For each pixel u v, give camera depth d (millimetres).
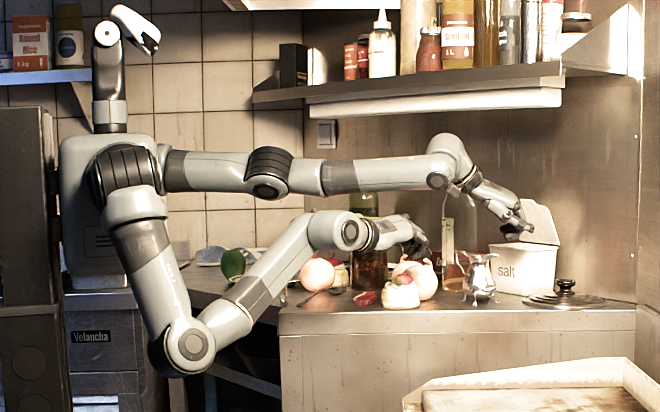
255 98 2587
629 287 2010
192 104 2735
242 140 2780
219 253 2721
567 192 2087
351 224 1653
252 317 1599
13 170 1525
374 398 1929
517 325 1916
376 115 2526
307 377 1904
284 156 1854
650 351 1835
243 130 2772
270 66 2730
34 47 2441
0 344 1576
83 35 2645
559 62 1776
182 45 2686
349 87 2265
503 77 1889
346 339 1891
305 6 2317
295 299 2041
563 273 2140
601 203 2023
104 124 1616
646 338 1860
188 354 1482
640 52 1872
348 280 2245
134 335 2242
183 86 2718
